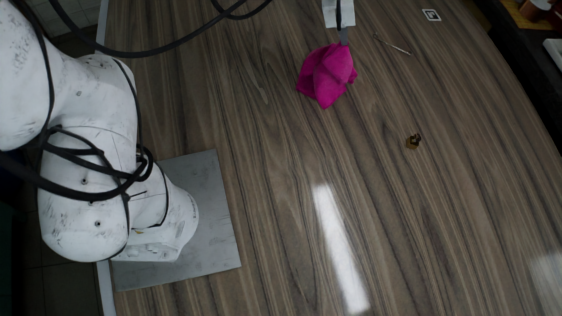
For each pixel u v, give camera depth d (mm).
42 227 259
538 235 665
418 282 617
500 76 882
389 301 599
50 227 253
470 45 928
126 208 301
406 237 657
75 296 1223
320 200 684
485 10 992
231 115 761
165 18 894
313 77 750
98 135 296
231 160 712
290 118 765
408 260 636
